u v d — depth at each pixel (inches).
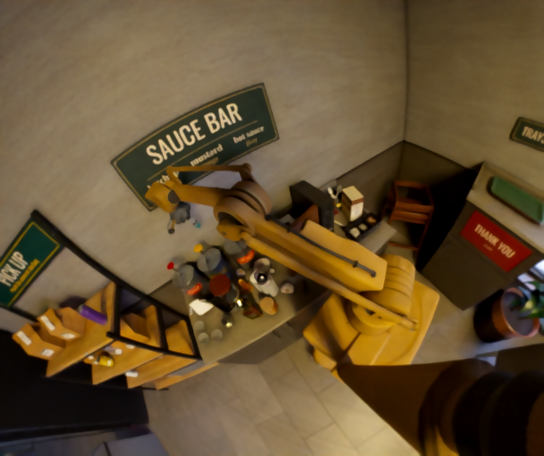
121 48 12.43
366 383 4.81
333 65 28.16
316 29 21.59
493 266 26.01
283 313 33.04
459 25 14.70
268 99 27.73
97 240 26.34
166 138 23.93
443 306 47.01
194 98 22.70
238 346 30.64
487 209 23.76
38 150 12.78
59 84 10.33
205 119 25.22
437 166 48.38
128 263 32.80
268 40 20.82
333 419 36.77
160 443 35.56
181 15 13.10
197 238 38.86
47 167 14.90
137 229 30.22
